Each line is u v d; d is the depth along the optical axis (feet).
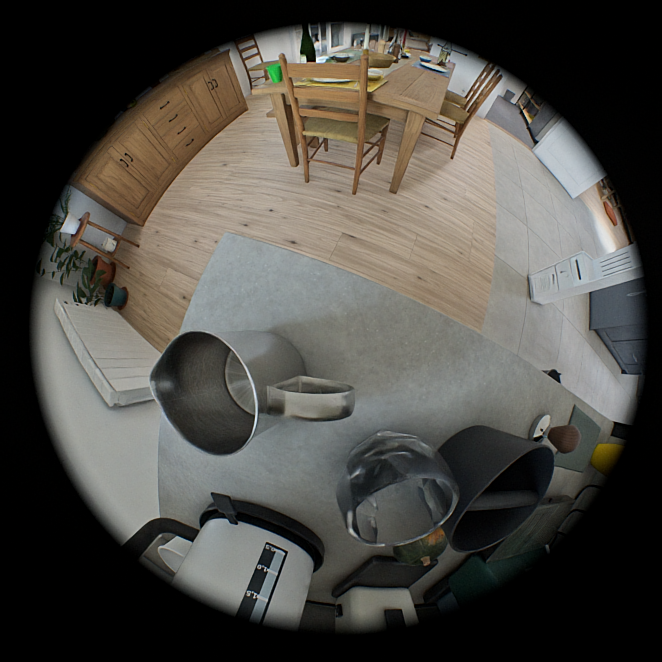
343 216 3.884
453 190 4.002
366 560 0.568
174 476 0.609
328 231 3.849
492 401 0.650
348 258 3.794
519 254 3.857
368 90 1.499
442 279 3.764
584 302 3.765
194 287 3.757
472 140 4.330
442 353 0.669
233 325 0.678
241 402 0.643
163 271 3.806
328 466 0.632
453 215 3.918
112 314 2.831
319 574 0.551
